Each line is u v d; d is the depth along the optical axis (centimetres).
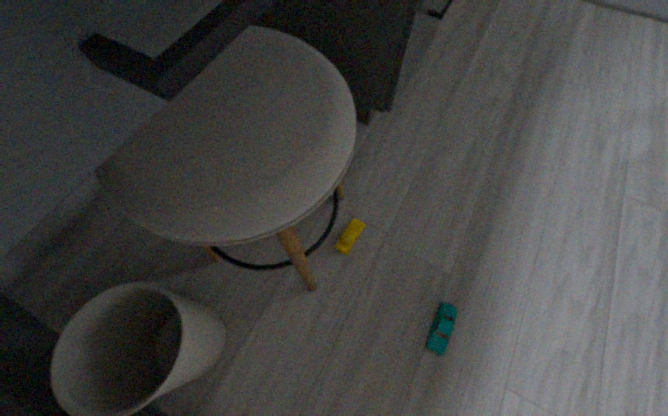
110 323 52.8
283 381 64.2
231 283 72.9
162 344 64.3
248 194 30.8
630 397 64.2
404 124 95.4
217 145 32.9
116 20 11.7
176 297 51.9
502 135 94.2
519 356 67.2
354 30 68.5
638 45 114.3
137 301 55.1
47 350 59.0
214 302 70.9
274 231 34.7
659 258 77.8
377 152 90.5
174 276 73.3
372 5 61.5
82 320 47.2
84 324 47.8
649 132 96.0
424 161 89.4
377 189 85.0
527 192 85.5
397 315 70.5
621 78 106.4
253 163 32.1
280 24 77.9
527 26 118.0
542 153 91.5
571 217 82.4
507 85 103.8
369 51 71.3
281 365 65.5
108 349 53.1
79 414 41.2
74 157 12.6
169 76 10.6
